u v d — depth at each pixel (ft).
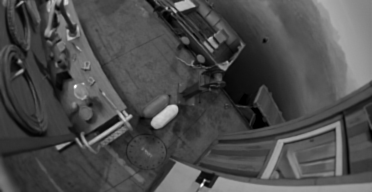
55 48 2.213
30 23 1.796
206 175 2.337
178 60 7.698
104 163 3.649
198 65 8.087
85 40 3.405
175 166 3.897
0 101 0.300
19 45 0.938
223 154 4.472
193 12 13.435
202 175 2.434
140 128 5.161
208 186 1.920
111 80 5.698
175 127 5.761
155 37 7.858
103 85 3.081
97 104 2.785
